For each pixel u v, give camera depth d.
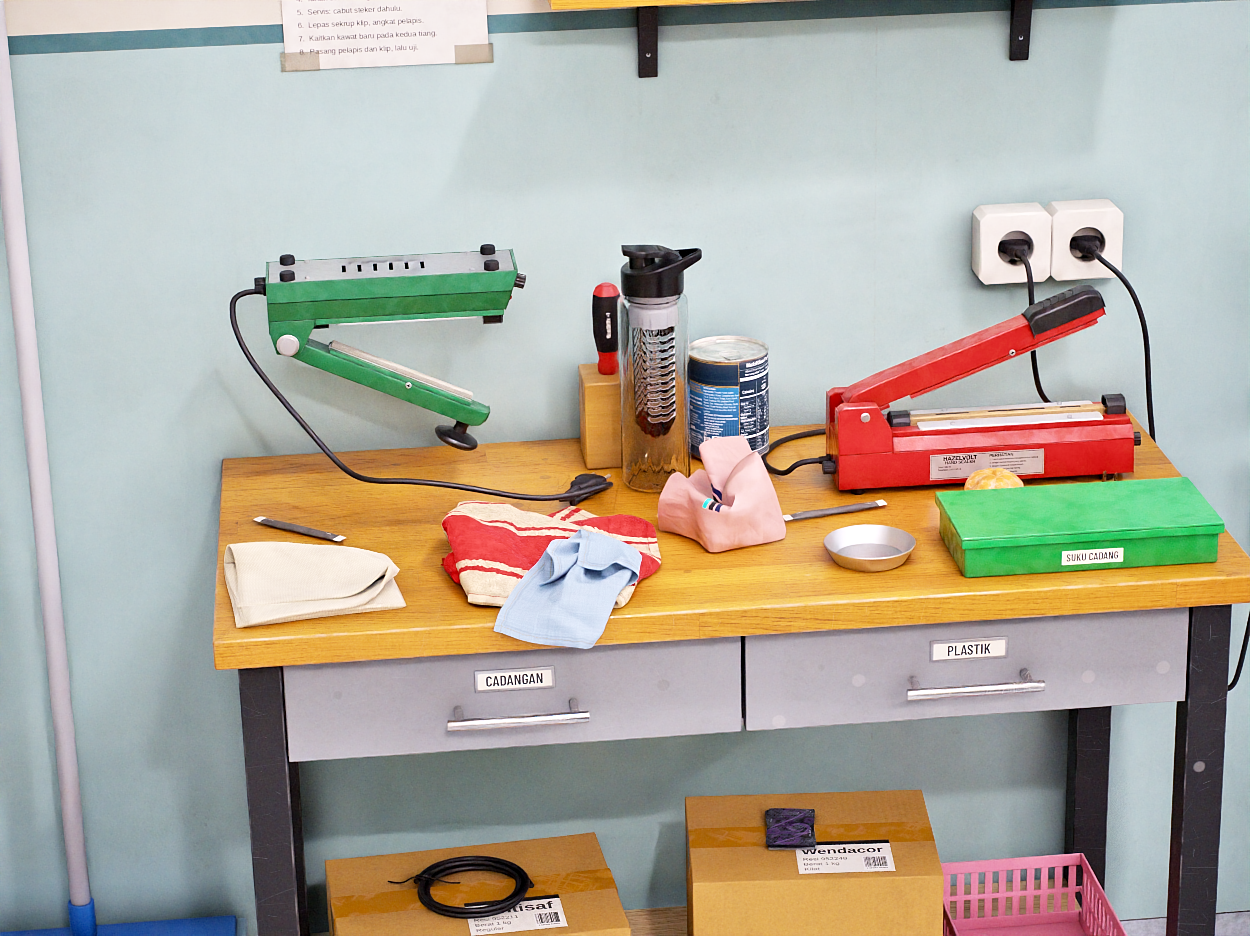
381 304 3.005
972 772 3.444
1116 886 3.519
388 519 3.026
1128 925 3.539
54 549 3.157
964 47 3.144
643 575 2.849
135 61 3.051
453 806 3.384
